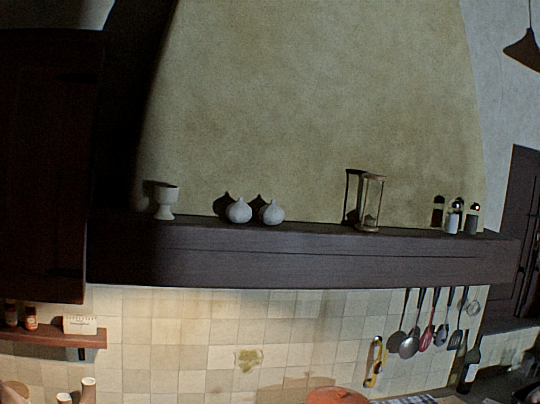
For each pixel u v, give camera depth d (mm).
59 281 1112
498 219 1957
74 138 1064
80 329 1369
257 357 1671
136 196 935
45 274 1103
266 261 962
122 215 887
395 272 1076
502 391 1984
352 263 1031
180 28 952
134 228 861
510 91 1857
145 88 1361
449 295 1837
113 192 1130
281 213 976
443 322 1946
